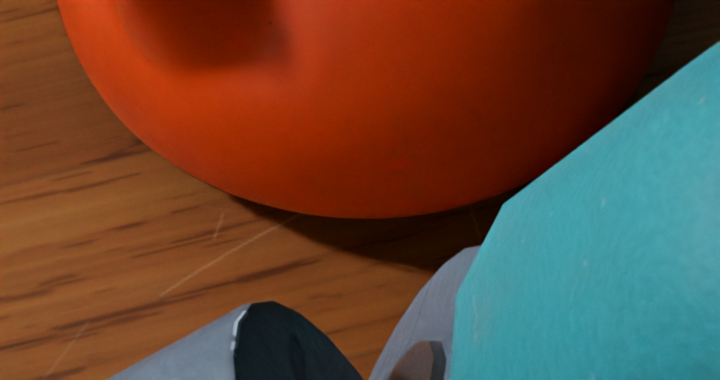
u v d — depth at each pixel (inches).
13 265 7.83
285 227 8.00
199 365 2.33
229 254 7.88
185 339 2.48
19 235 7.97
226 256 7.87
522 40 6.89
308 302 7.67
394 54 6.77
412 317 2.80
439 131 6.96
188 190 8.17
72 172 8.27
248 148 7.11
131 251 7.89
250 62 6.85
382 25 6.73
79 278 7.78
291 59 6.80
